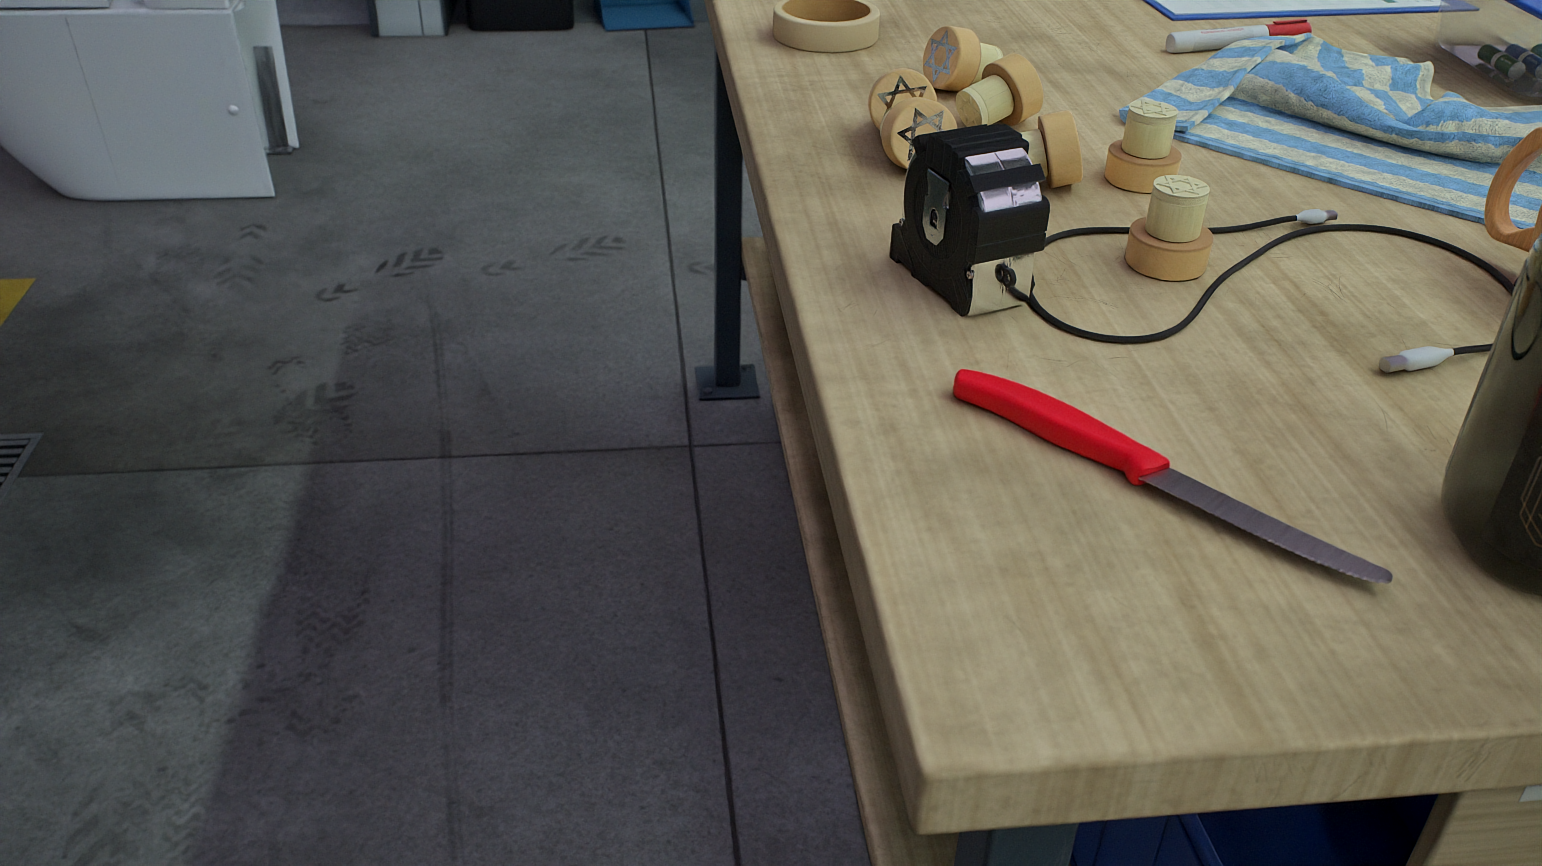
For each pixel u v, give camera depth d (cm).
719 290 204.1
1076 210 84.4
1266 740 46.7
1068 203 85.3
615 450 200.1
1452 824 56.6
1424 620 52.2
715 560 178.3
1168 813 47.8
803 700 156.9
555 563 176.9
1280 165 91.0
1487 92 105.8
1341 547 56.0
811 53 109.5
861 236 80.3
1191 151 93.4
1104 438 60.1
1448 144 91.1
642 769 147.4
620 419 206.5
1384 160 91.9
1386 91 98.7
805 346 69.4
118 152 262.1
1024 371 67.5
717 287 203.8
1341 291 75.9
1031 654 50.0
